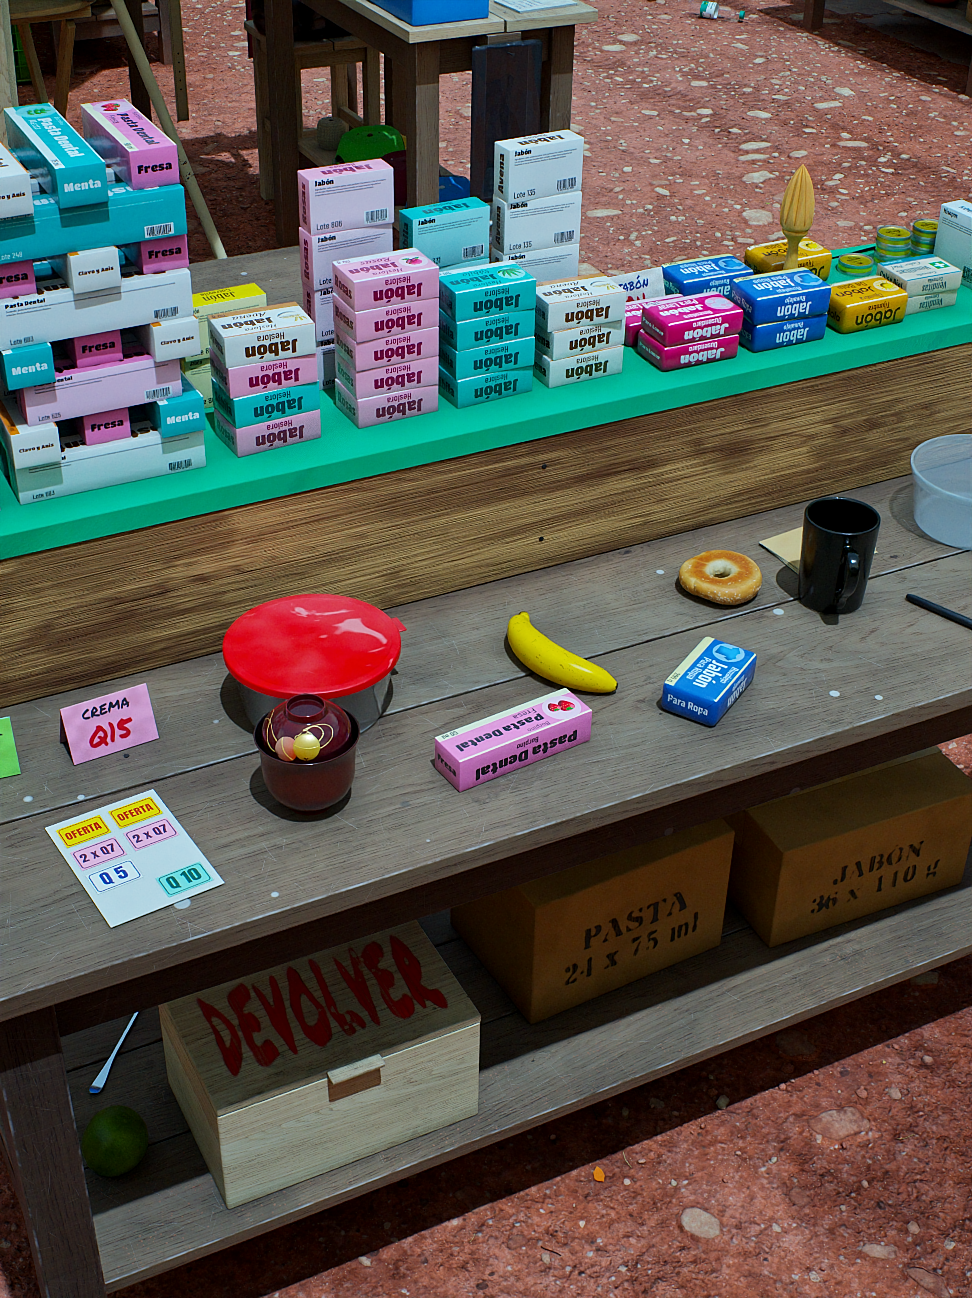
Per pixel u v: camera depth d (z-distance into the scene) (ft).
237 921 4.781
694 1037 6.731
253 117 18.470
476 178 12.451
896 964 7.075
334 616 5.595
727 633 5.994
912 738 6.019
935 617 6.099
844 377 6.505
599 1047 6.681
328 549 5.828
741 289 6.346
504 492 6.046
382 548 5.930
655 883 6.702
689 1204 7.033
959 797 7.143
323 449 5.718
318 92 19.211
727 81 19.871
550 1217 6.974
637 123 18.491
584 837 5.496
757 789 5.771
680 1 22.741
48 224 4.949
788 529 6.582
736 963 7.066
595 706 5.632
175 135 13.077
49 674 5.578
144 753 5.388
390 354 5.747
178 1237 5.934
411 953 6.342
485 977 6.981
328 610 5.623
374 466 5.730
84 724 5.321
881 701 5.680
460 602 6.126
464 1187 7.069
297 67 15.040
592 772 5.349
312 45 14.950
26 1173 5.056
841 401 6.563
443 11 11.860
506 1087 6.509
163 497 5.439
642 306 6.483
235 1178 5.953
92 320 5.164
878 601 6.179
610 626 6.016
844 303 6.484
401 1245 6.850
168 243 5.183
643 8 22.427
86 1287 5.447
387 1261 6.789
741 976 7.006
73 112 18.532
